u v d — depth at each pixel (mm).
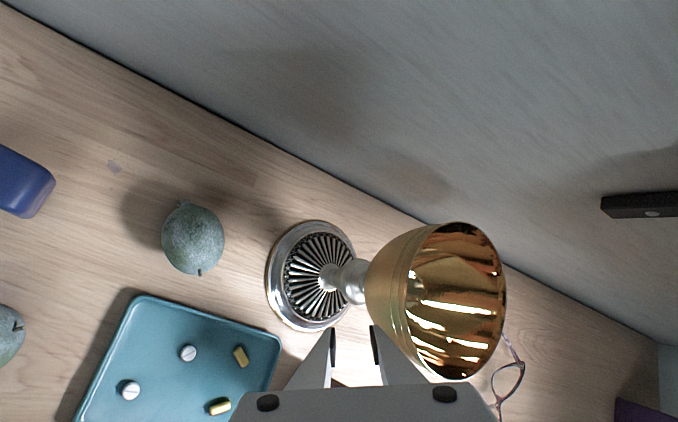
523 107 250
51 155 305
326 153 405
